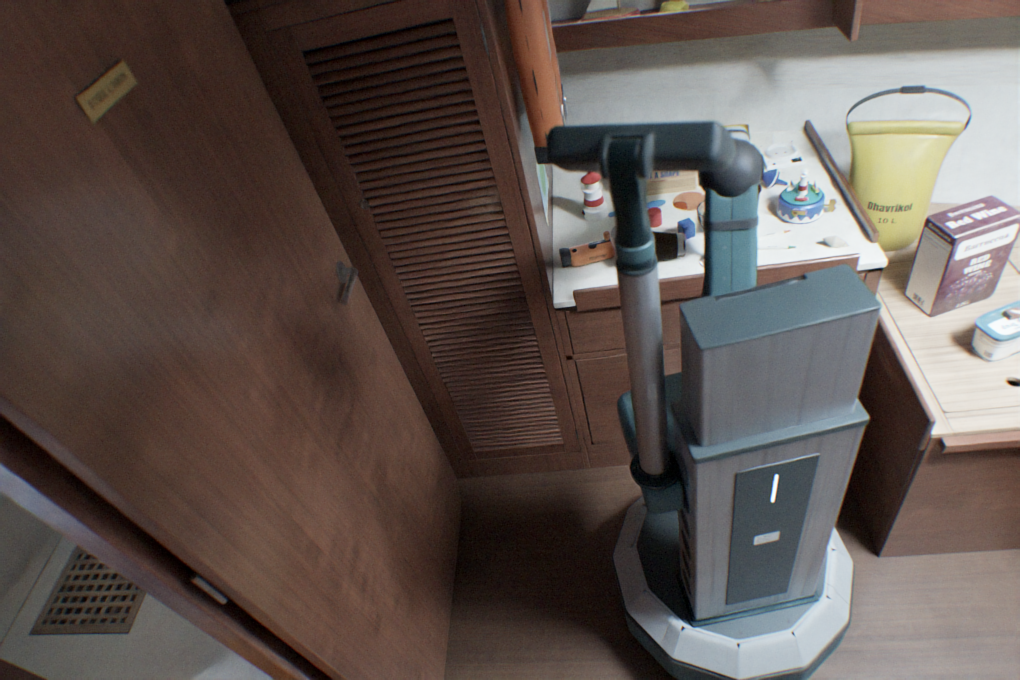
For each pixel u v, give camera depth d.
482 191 1.346
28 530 2.215
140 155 0.806
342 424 1.284
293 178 1.200
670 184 1.730
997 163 1.664
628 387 1.765
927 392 1.349
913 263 1.477
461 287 1.543
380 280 1.535
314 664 1.116
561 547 1.891
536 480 2.074
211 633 0.983
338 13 1.096
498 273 1.510
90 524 0.745
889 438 1.506
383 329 1.564
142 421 0.758
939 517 1.508
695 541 1.151
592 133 0.725
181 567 0.882
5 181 0.616
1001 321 1.329
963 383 1.344
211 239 0.932
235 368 0.954
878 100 1.712
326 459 1.200
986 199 1.385
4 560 2.116
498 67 1.151
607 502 1.962
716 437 0.956
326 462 1.199
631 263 0.783
